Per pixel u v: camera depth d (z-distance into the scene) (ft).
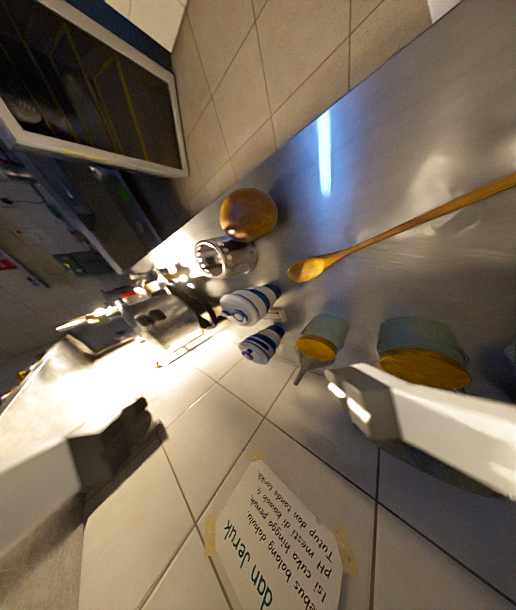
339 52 1.569
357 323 0.824
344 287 0.746
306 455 0.863
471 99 0.330
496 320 0.508
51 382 1.459
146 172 3.442
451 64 0.321
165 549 0.675
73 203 3.875
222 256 0.771
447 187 0.412
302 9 1.547
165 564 0.639
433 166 0.405
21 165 3.479
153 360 2.296
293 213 0.680
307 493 0.731
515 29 0.275
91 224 4.756
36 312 4.780
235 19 1.833
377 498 0.672
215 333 2.458
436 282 0.539
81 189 5.160
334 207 0.582
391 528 0.598
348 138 0.461
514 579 0.473
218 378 1.611
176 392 1.560
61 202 3.722
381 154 0.443
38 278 4.460
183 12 2.054
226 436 1.055
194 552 0.650
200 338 2.642
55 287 5.000
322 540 0.606
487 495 0.482
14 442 0.850
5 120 1.826
